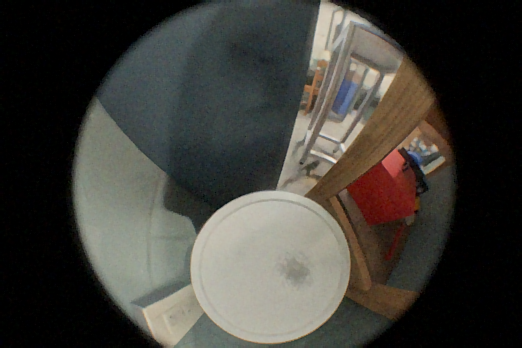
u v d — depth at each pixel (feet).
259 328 0.203
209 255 0.426
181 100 0.294
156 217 0.415
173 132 0.404
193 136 0.491
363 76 1.812
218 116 0.457
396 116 0.193
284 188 2.001
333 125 3.972
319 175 2.209
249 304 0.294
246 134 0.636
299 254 0.450
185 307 0.184
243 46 0.187
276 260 0.436
